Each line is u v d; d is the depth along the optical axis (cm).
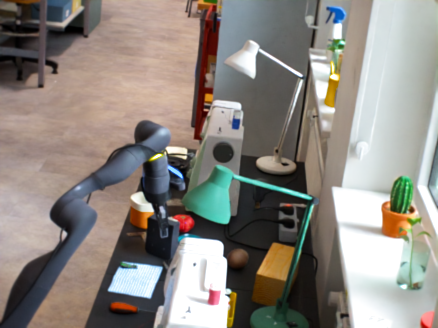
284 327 221.2
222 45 424.8
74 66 699.8
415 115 241.3
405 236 198.0
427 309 189.2
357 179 249.1
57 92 631.7
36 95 620.2
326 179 292.7
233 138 275.6
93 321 219.6
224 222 196.9
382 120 242.3
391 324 181.5
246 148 443.5
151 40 807.8
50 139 541.5
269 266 238.0
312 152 384.2
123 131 569.0
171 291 186.8
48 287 224.1
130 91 652.6
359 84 239.0
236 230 277.6
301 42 422.2
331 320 266.2
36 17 711.4
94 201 462.6
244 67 298.9
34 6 661.0
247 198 302.5
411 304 190.5
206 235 272.0
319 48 408.6
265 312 227.1
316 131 377.1
